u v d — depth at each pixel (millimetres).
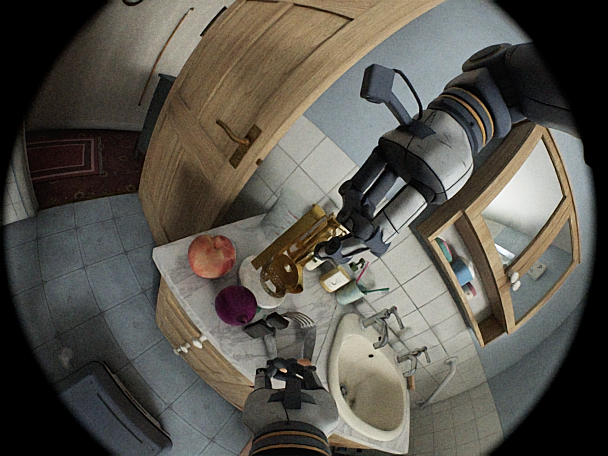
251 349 253
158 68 896
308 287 499
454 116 72
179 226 734
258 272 382
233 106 468
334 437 283
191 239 319
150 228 928
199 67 504
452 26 186
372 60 388
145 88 952
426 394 569
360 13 224
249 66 412
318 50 310
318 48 308
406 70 356
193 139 559
